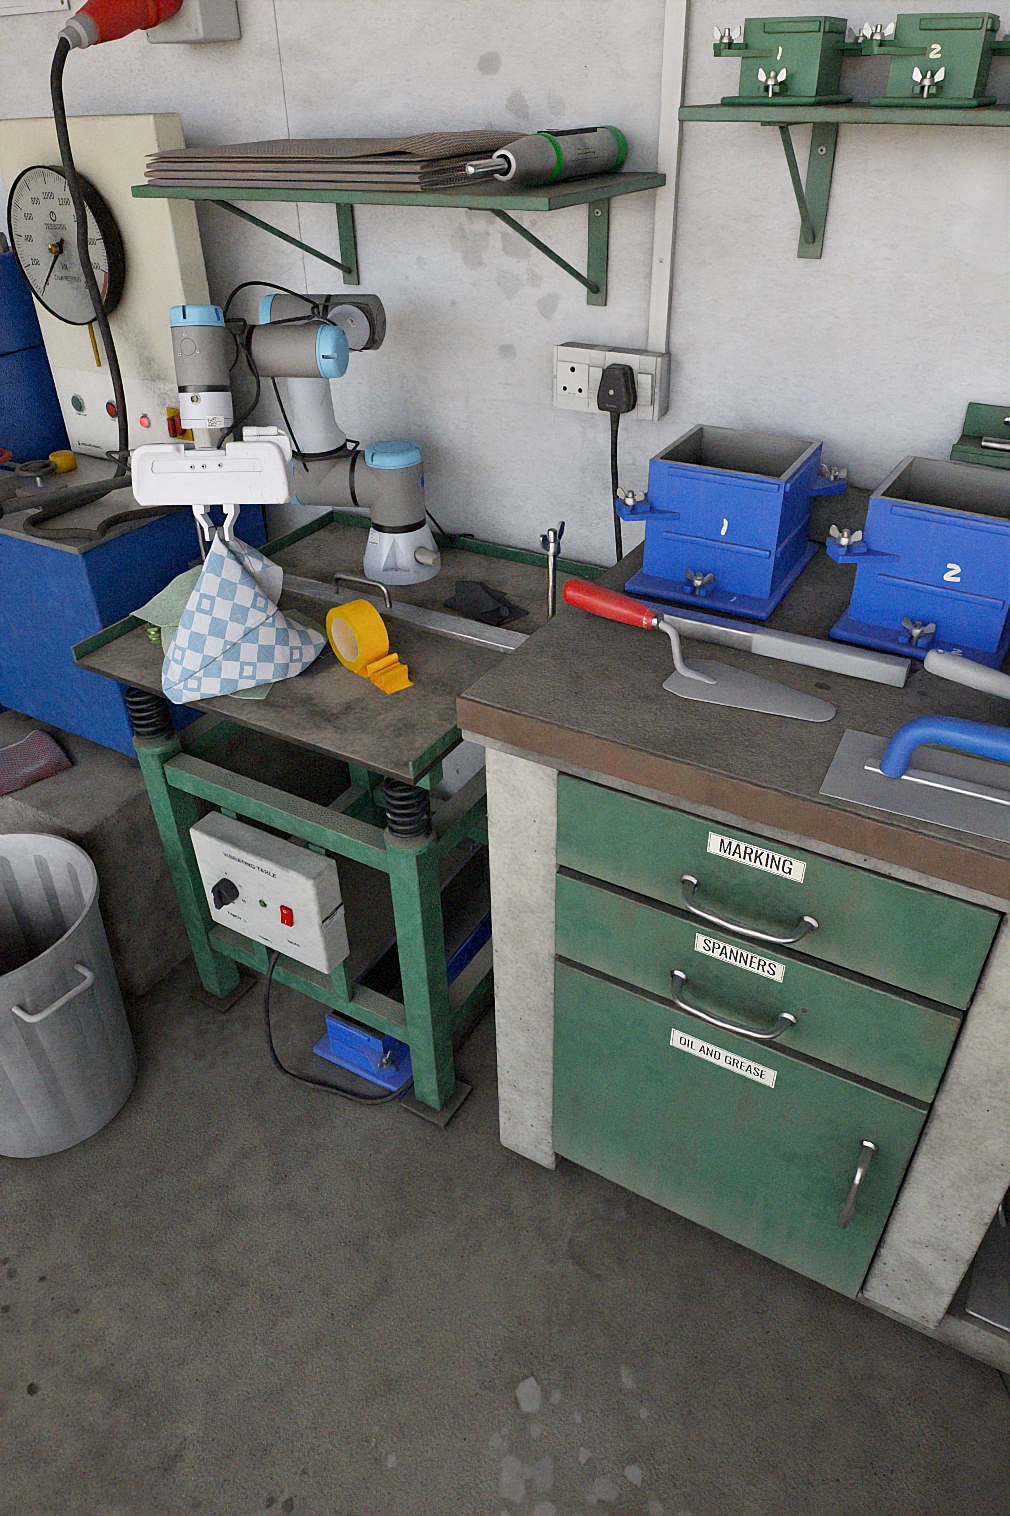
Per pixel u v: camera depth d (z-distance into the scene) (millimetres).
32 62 1701
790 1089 1142
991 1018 967
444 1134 1596
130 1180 1537
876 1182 1147
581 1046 1306
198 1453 1221
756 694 1059
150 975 1849
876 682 1080
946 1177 1107
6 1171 1551
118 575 1582
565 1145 1449
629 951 1164
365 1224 1472
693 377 1394
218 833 1463
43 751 1786
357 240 1556
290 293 1359
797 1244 1284
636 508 1229
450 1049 1583
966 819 881
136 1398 1275
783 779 938
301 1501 1177
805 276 1253
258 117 1534
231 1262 1426
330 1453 1220
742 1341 1321
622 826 1069
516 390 1548
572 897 1168
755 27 1012
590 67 1256
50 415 1859
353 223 1540
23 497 1451
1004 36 984
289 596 1588
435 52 1345
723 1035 1154
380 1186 1523
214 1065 1716
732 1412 1249
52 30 1645
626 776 1006
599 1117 1368
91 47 1623
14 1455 1219
